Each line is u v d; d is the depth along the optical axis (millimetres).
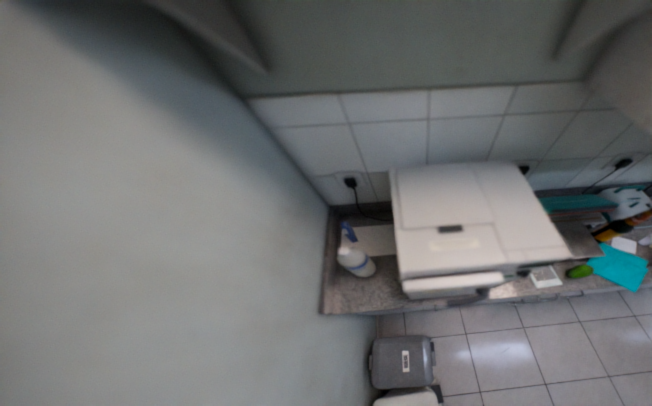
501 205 550
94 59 233
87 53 228
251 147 465
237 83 430
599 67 450
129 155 251
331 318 746
